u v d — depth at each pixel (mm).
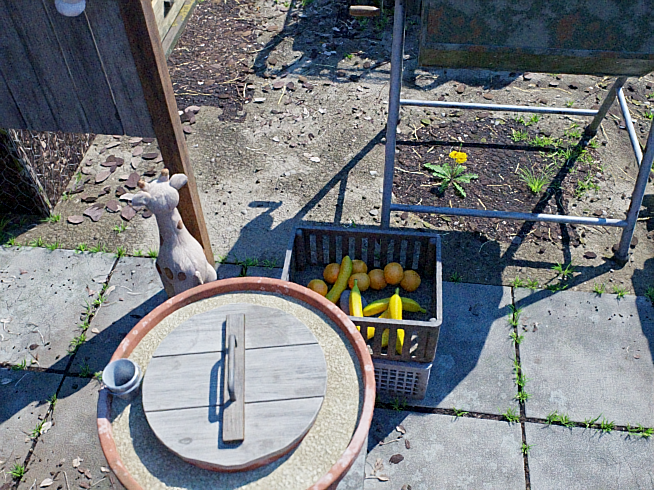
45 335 1911
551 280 2014
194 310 1299
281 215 2230
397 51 1829
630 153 2421
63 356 1860
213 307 1302
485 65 1822
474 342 1862
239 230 2189
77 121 1638
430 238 1690
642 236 2137
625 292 1956
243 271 2056
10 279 2059
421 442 1661
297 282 1799
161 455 1095
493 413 1713
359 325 1530
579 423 1692
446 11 1582
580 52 1615
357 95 2693
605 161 2396
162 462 1087
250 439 1061
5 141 1984
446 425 1692
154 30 1433
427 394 1753
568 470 1603
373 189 2309
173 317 1288
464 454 1637
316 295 1292
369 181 2339
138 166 2423
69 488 1599
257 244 2141
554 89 2701
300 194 2300
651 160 1886
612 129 2515
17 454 1660
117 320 1941
